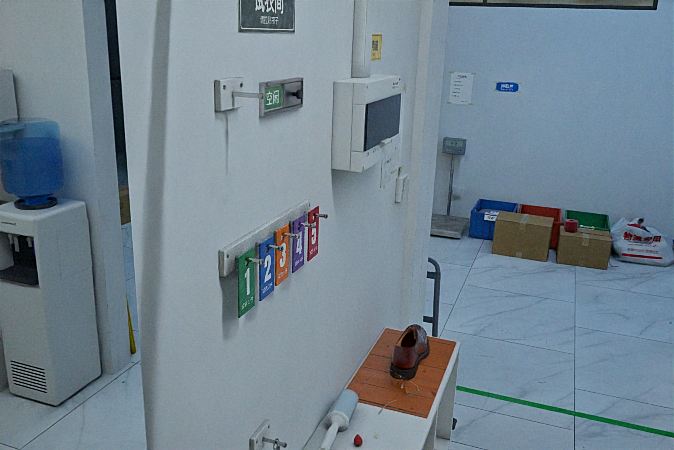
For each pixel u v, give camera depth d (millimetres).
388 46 1822
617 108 5541
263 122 1129
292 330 1402
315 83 1336
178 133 884
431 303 4356
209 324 1041
